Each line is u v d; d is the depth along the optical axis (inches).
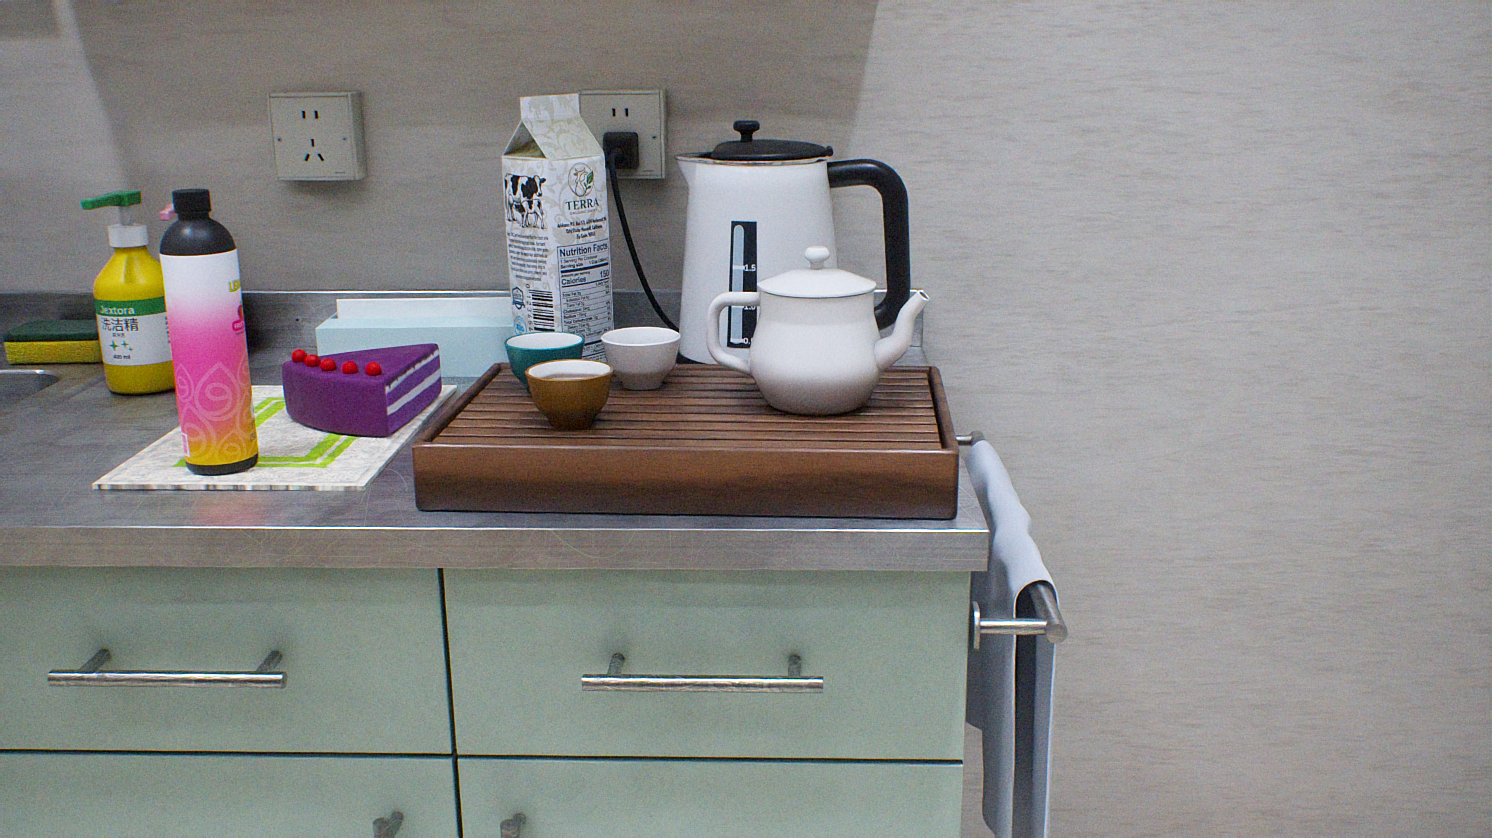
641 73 55.31
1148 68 54.52
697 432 39.55
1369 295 56.65
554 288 49.89
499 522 38.01
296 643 40.29
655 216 56.86
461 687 40.48
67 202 57.63
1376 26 53.76
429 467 38.48
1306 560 59.91
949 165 55.85
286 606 39.98
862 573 39.02
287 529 37.82
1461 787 62.62
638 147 54.79
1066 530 59.95
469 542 37.73
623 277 57.62
